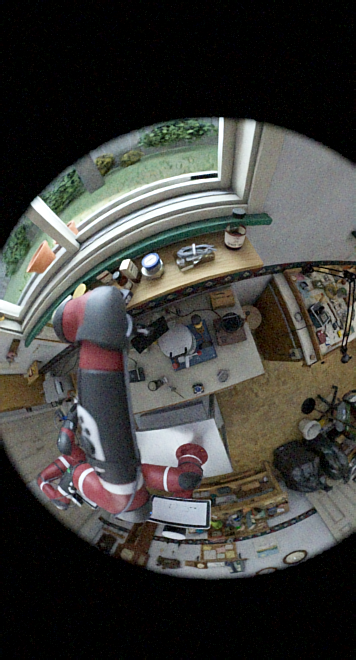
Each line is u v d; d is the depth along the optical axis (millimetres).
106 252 289
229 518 798
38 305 255
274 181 185
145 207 260
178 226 319
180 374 839
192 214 288
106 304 157
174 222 299
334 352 764
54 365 832
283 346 1138
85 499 215
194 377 838
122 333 178
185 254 349
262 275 855
